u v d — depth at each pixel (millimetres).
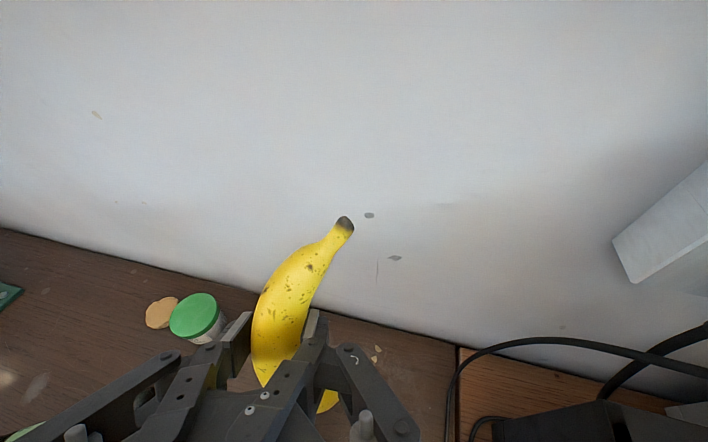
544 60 120
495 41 120
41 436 88
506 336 325
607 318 247
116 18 157
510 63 124
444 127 154
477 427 308
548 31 113
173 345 379
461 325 335
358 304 369
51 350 378
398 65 137
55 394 343
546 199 172
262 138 196
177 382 104
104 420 100
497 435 293
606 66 116
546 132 142
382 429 87
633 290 212
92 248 493
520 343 223
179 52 163
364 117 163
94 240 458
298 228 270
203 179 251
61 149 276
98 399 103
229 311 411
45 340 387
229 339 143
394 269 280
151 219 341
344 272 312
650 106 122
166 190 281
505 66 125
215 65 163
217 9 139
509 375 346
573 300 241
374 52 135
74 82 203
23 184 364
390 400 99
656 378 306
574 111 132
